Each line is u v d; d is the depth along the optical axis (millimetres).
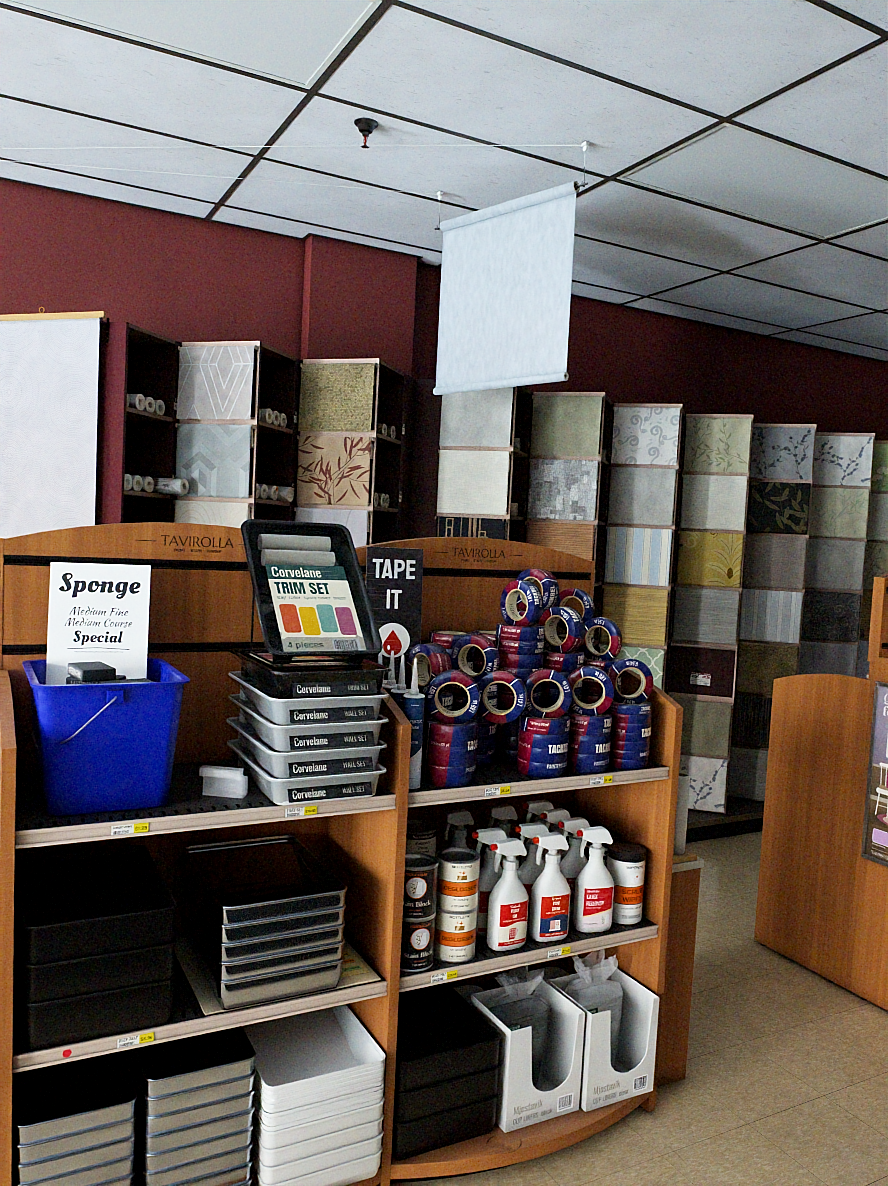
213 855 2209
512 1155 2165
